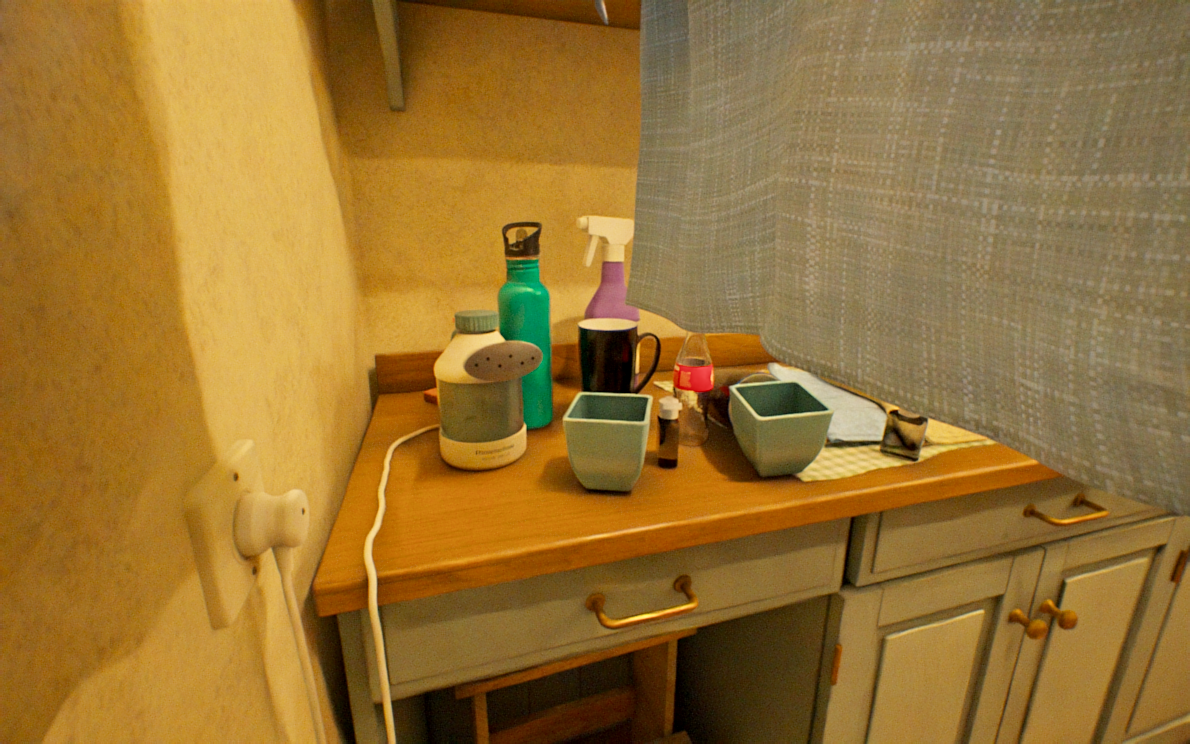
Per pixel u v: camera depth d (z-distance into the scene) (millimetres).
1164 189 80
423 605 481
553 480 581
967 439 682
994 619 767
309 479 491
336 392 633
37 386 177
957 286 110
